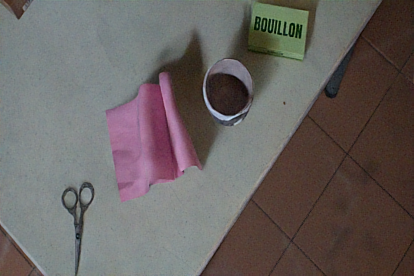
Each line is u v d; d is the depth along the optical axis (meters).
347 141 1.691
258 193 1.669
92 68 0.961
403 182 1.660
